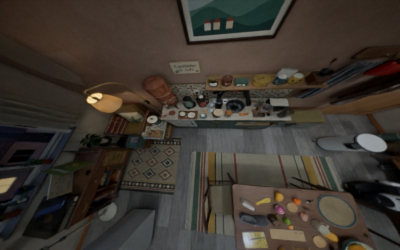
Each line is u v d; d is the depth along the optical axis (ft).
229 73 3.483
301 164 5.978
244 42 2.440
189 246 5.005
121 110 5.989
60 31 2.337
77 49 2.777
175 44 2.546
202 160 6.601
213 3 1.769
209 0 1.735
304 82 3.099
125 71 3.560
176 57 2.922
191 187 6.031
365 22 1.984
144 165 6.823
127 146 6.259
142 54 2.862
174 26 2.161
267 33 2.202
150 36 2.378
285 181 5.712
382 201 4.215
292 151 6.323
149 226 5.120
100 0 1.805
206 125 6.279
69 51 2.847
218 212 4.315
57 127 4.319
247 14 1.900
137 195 6.139
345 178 5.520
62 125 4.610
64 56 3.020
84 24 2.182
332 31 2.153
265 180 5.822
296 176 5.759
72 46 2.695
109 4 1.853
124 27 2.212
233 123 5.508
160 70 3.454
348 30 2.125
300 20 1.988
